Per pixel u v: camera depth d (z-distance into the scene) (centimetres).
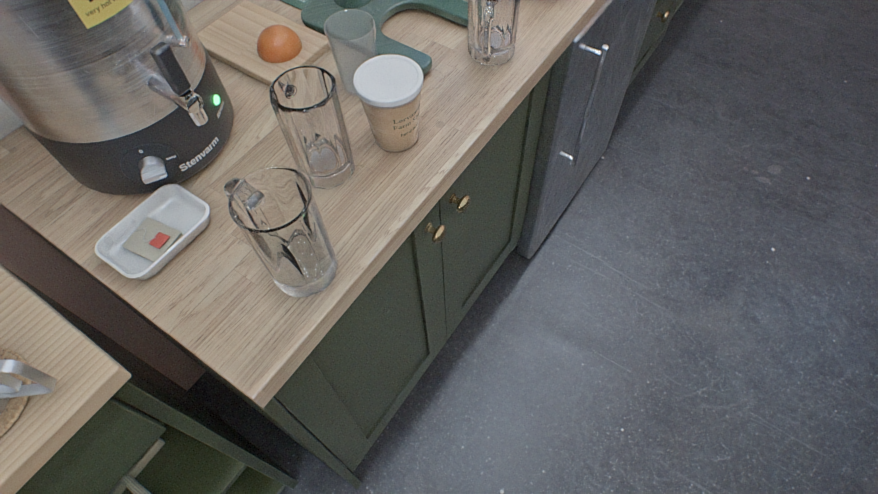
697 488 134.5
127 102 60.9
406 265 91.7
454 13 89.5
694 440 140.5
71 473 63.2
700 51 220.5
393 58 70.9
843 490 133.5
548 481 136.1
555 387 148.7
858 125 197.1
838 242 171.1
